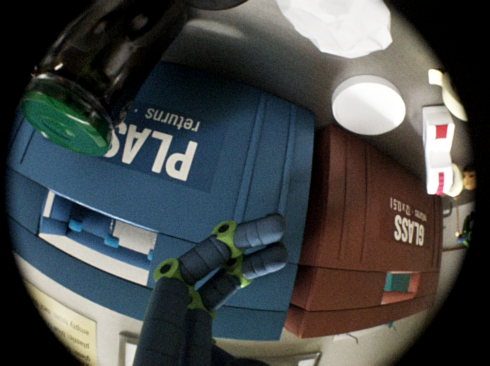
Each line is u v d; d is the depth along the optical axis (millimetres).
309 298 200
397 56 133
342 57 166
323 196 242
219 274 108
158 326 65
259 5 135
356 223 234
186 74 217
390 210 259
